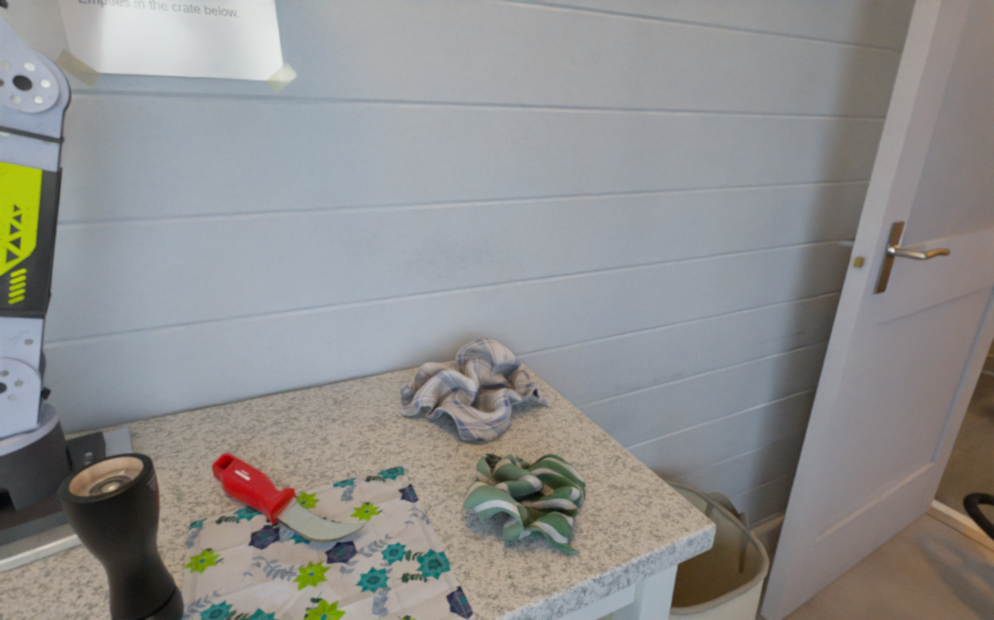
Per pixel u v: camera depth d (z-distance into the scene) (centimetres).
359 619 39.9
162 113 59.3
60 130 42.9
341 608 40.7
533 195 84.2
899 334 121.8
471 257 82.7
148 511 33.7
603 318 99.4
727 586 108.1
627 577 46.1
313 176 68.5
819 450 116.1
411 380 77.8
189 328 67.7
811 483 119.0
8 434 46.2
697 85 91.9
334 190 70.3
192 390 70.2
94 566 44.5
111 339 64.1
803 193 114.1
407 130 72.0
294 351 74.7
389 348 81.3
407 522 49.8
